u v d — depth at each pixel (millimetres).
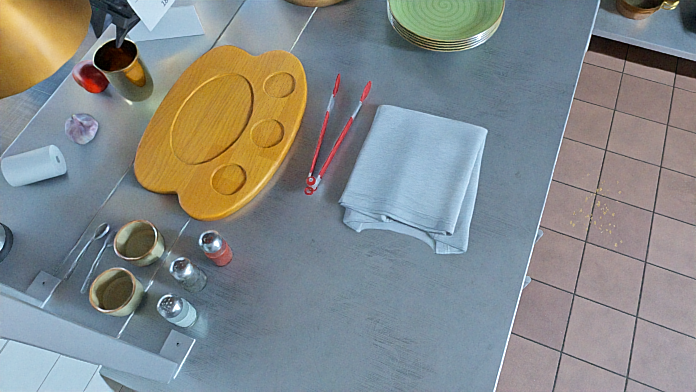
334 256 799
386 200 817
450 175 837
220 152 875
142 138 890
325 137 902
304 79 939
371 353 730
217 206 824
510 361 1590
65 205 857
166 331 754
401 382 711
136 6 371
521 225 813
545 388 1551
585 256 1738
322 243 810
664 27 1947
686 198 1824
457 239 793
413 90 943
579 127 1977
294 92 925
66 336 468
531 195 836
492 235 807
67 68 2201
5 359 551
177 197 856
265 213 837
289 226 825
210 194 834
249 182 842
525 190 841
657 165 1891
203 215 818
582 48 975
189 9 963
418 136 873
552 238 1772
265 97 922
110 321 764
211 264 800
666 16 1973
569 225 1792
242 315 761
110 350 547
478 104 923
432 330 742
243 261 800
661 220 1789
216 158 866
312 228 822
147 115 937
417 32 942
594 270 1715
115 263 806
